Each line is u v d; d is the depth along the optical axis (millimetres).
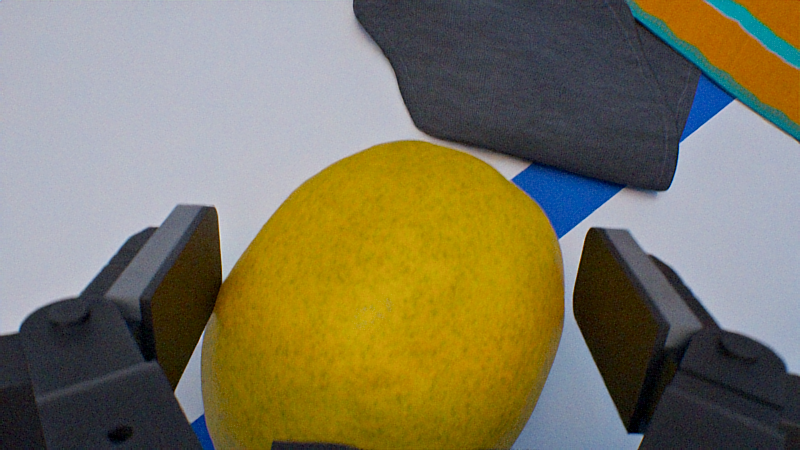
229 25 192
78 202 178
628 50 195
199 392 171
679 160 196
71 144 181
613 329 110
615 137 180
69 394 63
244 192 182
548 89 179
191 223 113
